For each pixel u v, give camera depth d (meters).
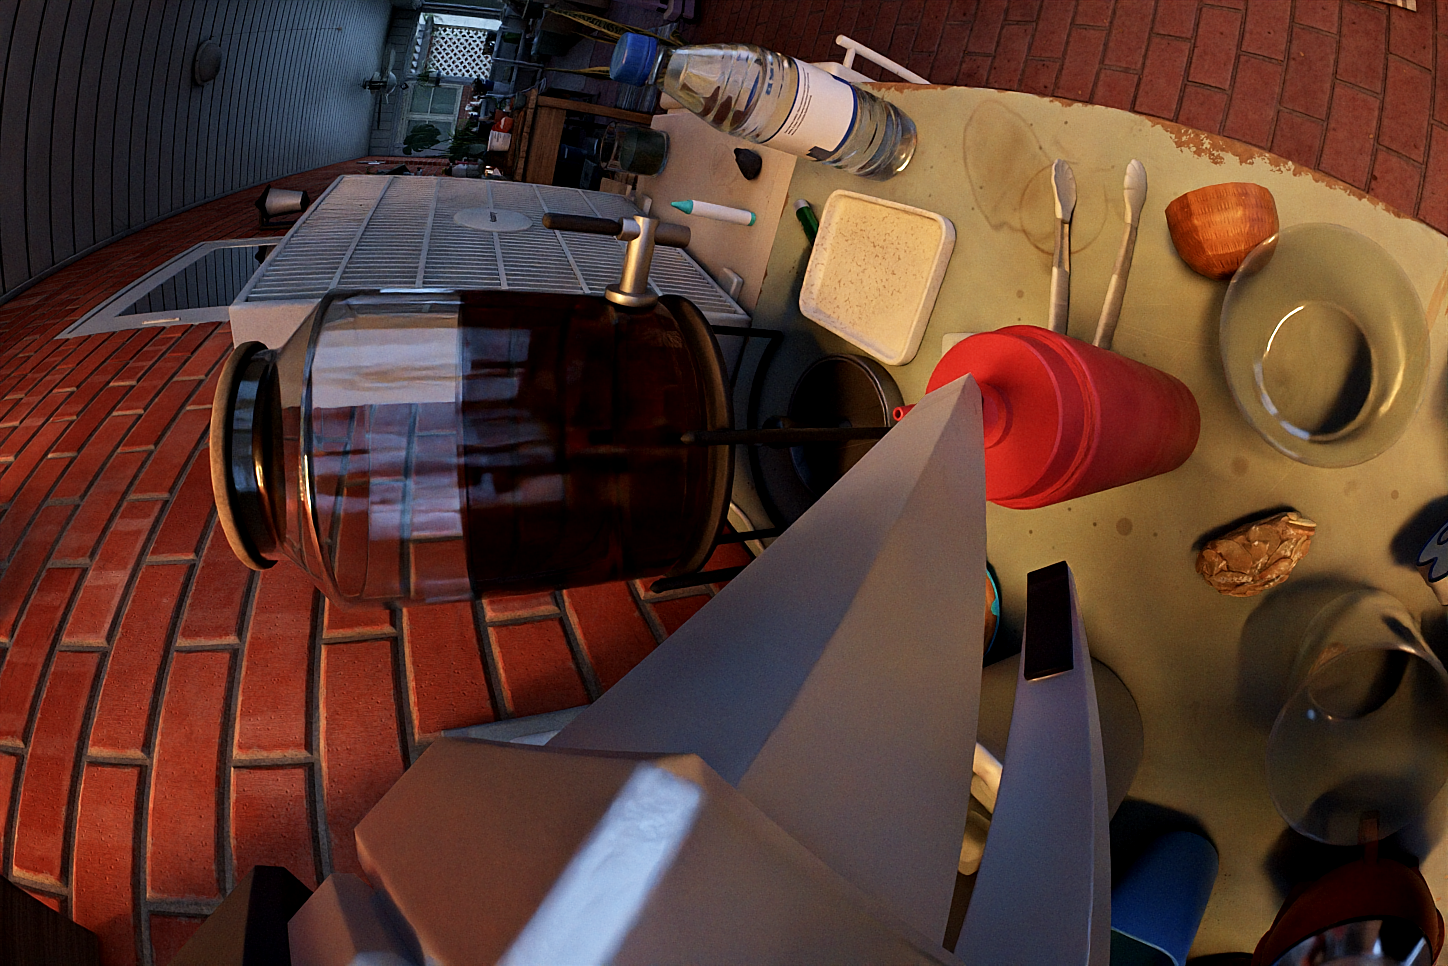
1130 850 0.212
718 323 0.526
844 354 0.393
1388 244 0.106
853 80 0.450
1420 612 0.100
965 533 0.053
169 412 0.442
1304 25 0.405
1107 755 0.190
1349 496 0.137
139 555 0.279
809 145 0.311
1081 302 0.253
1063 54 0.895
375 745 0.268
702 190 0.651
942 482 0.054
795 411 0.455
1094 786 0.063
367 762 0.255
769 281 0.503
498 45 6.442
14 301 0.457
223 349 0.609
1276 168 0.146
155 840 0.130
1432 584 0.078
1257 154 0.152
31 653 0.141
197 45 1.097
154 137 1.052
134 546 0.282
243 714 0.236
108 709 0.168
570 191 0.784
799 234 0.459
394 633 0.352
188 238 1.118
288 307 0.312
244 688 0.251
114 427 0.374
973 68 1.112
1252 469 0.180
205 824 0.161
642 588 0.476
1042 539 0.284
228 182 1.951
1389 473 0.119
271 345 0.321
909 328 0.344
